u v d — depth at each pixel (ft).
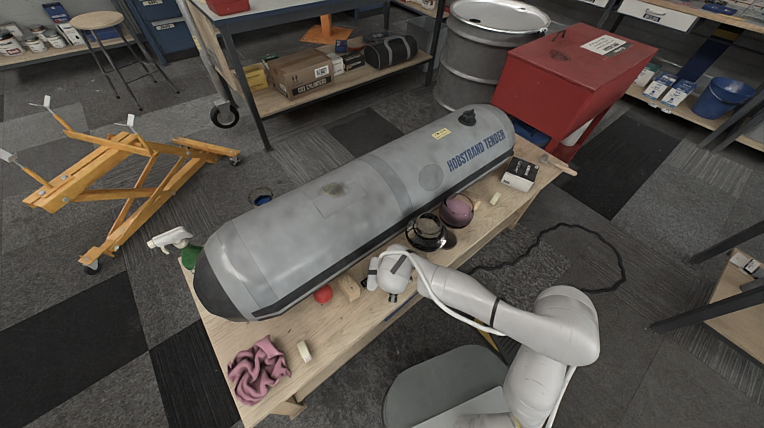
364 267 3.189
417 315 4.632
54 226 5.363
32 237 5.196
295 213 2.402
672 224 6.106
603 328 4.643
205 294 2.176
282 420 3.701
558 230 5.858
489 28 5.252
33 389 3.784
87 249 5.096
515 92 4.833
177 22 8.885
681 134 8.274
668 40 8.956
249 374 2.419
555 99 4.383
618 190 6.682
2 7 8.068
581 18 10.387
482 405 3.078
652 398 4.055
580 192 6.581
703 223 6.166
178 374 3.966
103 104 7.879
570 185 6.711
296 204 2.465
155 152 4.520
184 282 4.796
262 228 2.290
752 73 8.002
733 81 7.563
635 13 7.543
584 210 6.237
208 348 4.187
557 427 3.793
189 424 3.632
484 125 3.387
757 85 8.035
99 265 4.840
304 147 7.122
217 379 3.950
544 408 1.693
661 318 4.795
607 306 4.882
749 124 6.985
